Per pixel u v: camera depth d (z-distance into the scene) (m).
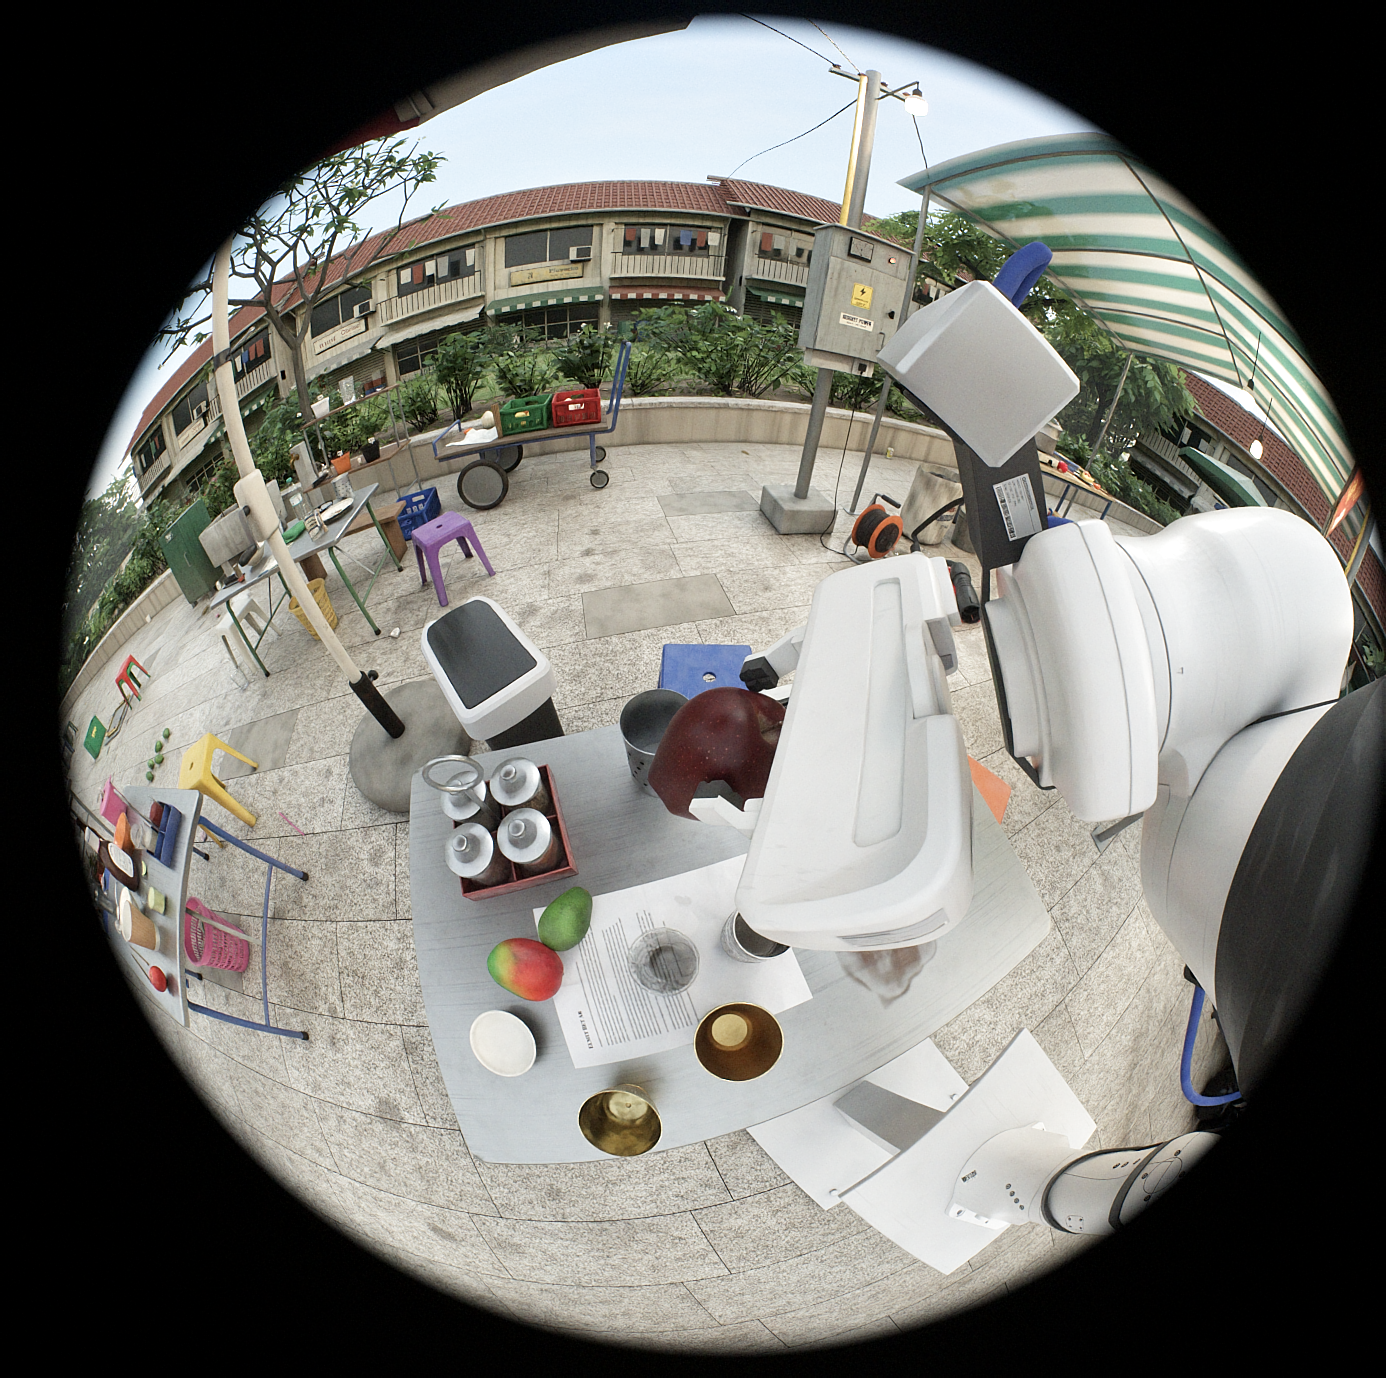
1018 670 0.108
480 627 0.772
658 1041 0.338
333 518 1.074
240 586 0.782
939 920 0.093
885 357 0.072
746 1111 0.285
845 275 1.019
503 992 0.344
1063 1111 0.198
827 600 0.215
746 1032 0.340
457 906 0.401
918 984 0.392
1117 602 0.052
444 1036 0.284
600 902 0.441
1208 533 0.059
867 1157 0.455
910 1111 0.396
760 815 0.141
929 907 0.085
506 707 0.680
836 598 0.211
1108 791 0.054
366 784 0.855
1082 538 0.056
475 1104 0.233
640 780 0.518
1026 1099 0.236
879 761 0.130
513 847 0.391
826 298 1.102
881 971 0.407
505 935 0.392
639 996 0.372
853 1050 0.338
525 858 0.389
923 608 0.164
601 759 0.573
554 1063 0.299
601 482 2.301
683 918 0.441
